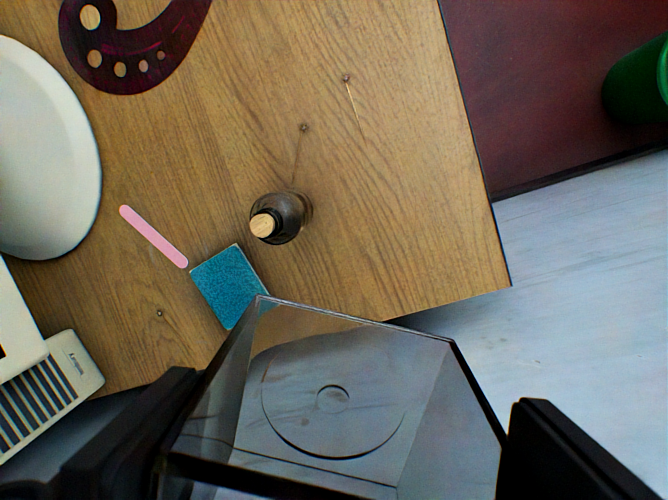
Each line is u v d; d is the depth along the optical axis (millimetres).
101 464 55
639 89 772
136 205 354
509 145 969
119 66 326
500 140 969
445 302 336
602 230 472
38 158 335
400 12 288
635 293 305
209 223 349
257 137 325
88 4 318
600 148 943
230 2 303
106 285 379
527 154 968
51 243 360
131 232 361
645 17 869
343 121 312
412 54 294
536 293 364
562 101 930
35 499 53
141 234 360
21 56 324
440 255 327
